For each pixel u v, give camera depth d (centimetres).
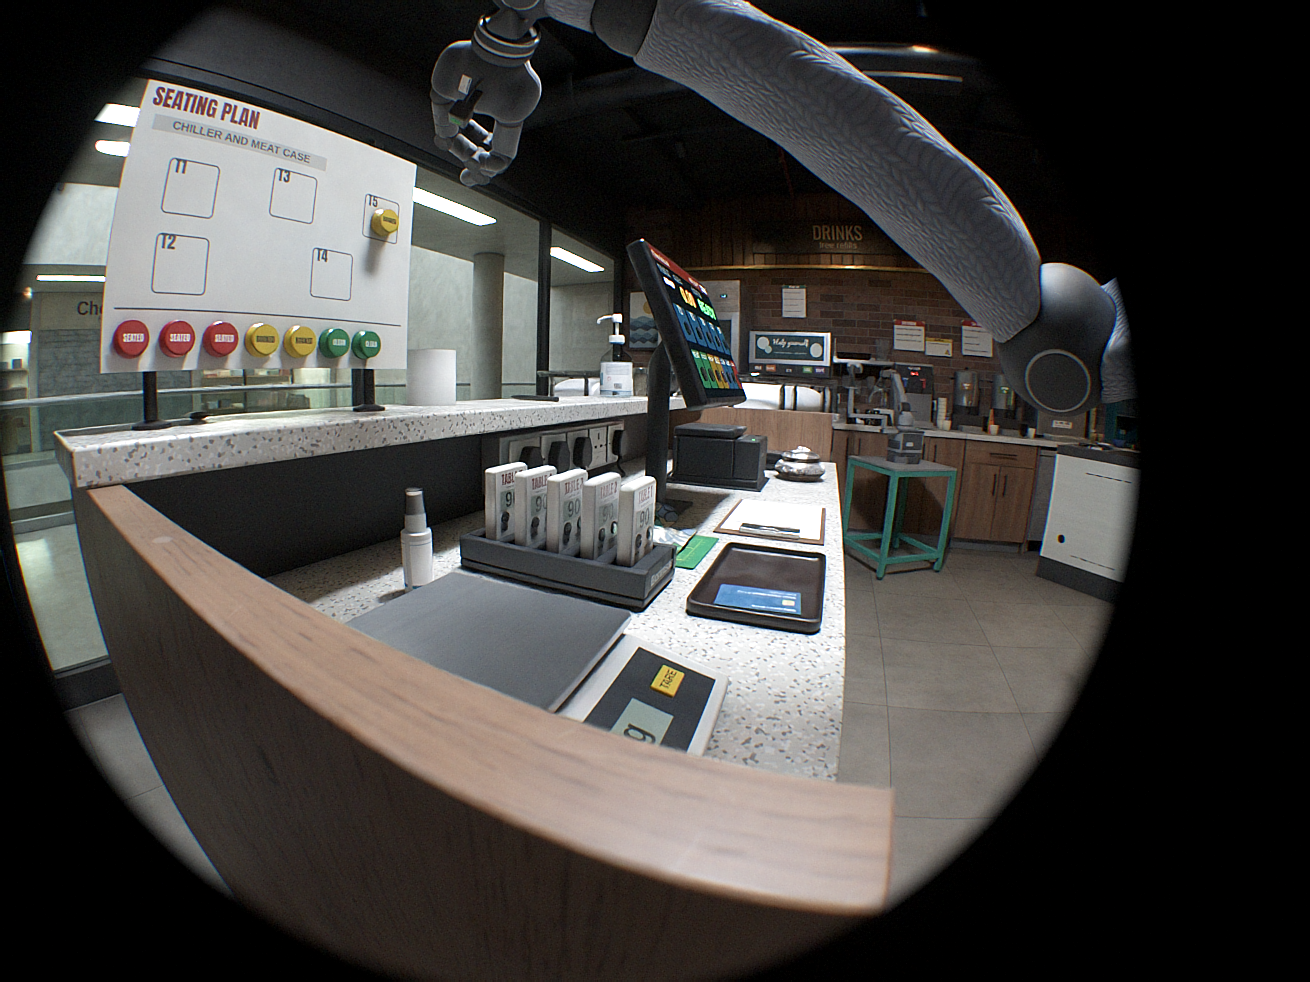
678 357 64.1
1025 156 212.4
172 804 84.3
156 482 37.3
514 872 6.4
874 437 331.5
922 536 322.5
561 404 78.4
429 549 47.4
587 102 222.6
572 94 220.4
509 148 48.2
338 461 57.4
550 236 367.0
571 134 322.9
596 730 8.6
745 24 24.9
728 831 5.8
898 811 93.8
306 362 47.1
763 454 105.9
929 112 211.8
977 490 293.4
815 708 28.9
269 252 41.4
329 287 48.4
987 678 145.4
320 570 52.4
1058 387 23.5
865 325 386.9
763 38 24.9
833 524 74.2
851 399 276.4
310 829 10.7
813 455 109.8
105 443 24.4
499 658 27.6
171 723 19.0
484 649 28.5
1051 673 132.2
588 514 49.3
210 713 13.3
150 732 26.9
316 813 10.0
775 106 27.3
